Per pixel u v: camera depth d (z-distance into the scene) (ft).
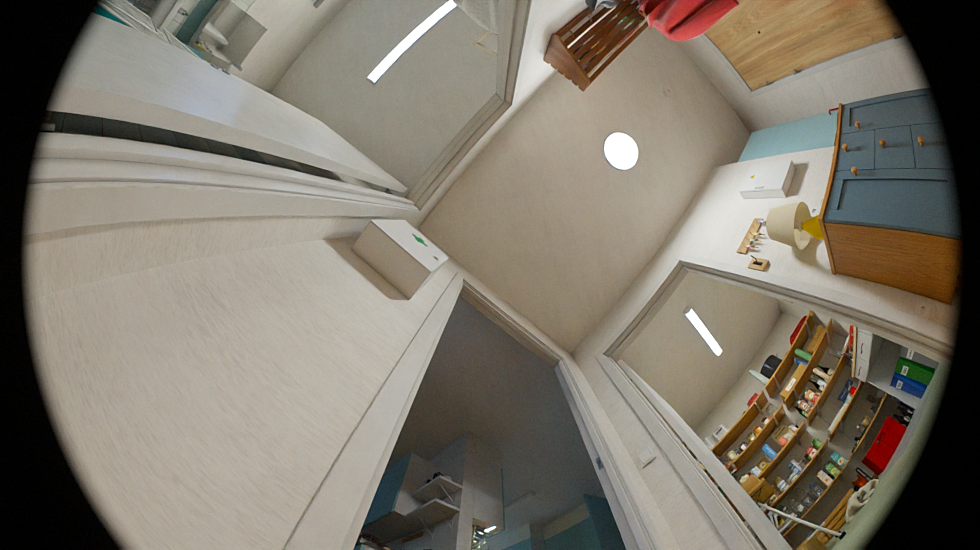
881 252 0.839
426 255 3.505
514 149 6.575
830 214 1.561
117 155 0.313
